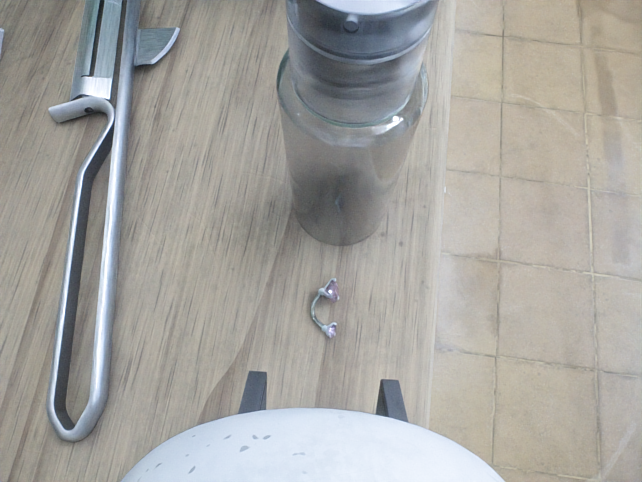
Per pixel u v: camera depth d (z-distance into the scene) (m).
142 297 0.153
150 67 0.182
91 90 0.172
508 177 0.986
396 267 0.156
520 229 0.949
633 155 1.004
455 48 1.093
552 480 0.801
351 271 0.156
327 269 0.156
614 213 0.961
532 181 0.983
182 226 0.161
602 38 1.105
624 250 0.935
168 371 0.145
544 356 0.868
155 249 0.158
